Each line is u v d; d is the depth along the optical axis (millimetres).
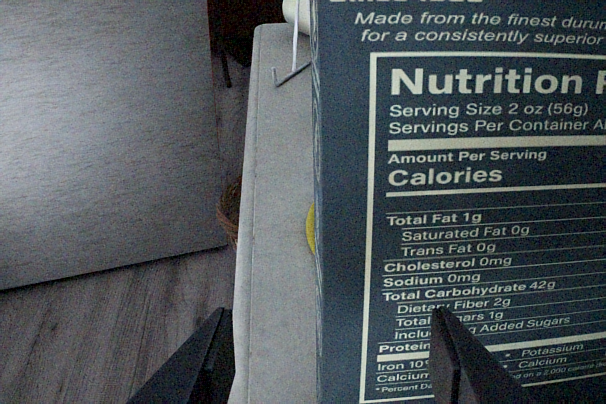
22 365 1540
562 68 172
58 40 1527
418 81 173
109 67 1605
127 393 1463
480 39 167
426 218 194
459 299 210
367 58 169
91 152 1695
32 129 1609
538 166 187
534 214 195
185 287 1824
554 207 194
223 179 2392
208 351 146
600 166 188
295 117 567
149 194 1810
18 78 1535
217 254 1965
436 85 173
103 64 1596
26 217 1715
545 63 171
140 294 1799
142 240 1870
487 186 190
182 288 1820
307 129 543
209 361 142
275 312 337
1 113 1560
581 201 194
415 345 219
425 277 205
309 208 429
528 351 224
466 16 164
